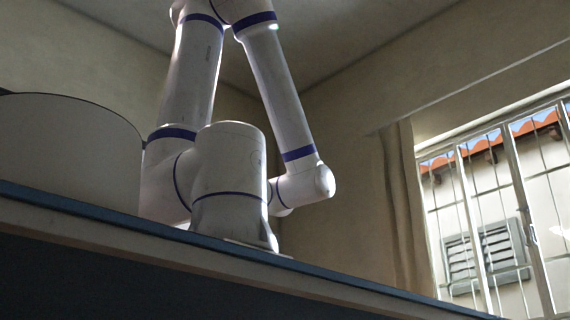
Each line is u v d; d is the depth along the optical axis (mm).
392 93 3555
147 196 1286
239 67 3896
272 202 1644
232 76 3984
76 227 862
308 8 3408
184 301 1357
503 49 3082
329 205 3648
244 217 1141
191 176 1226
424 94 3373
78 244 875
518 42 3030
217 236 1101
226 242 1052
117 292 1266
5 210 795
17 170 925
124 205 1024
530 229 2728
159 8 3363
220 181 1177
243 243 1099
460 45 3295
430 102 3203
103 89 3294
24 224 807
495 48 3120
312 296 1209
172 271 1141
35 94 997
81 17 3365
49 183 930
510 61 3029
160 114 1435
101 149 1008
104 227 895
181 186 1240
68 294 1266
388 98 3566
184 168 1242
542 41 2932
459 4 3391
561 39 2757
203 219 1144
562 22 2885
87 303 1342
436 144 3297
